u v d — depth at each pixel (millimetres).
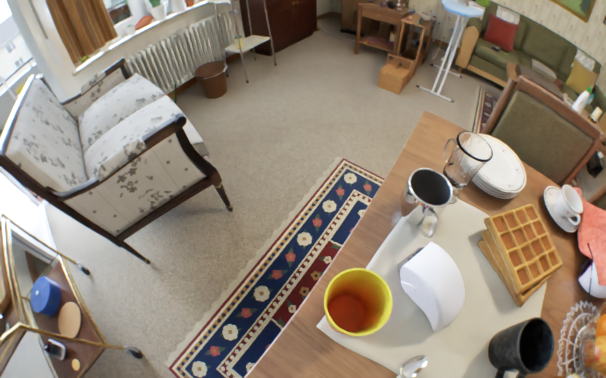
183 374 868
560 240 399
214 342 967
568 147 468
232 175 1532
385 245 431
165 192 967
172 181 958
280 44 2473
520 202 468
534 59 1925
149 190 901
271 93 2054
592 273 291
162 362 896
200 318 1037
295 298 1090
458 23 1524
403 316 357
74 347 687
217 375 878
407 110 1882
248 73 2303
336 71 2261
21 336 355
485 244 399
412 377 292
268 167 1558
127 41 1413
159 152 830
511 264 342
